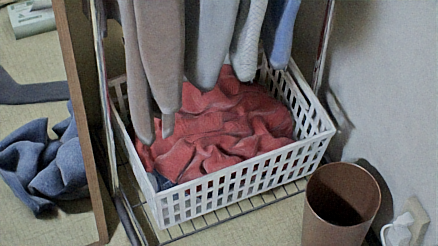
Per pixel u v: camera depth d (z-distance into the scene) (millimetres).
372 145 2286
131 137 2374
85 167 2166
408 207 2156
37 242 2286
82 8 2036
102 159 2449
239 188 2299
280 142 2333
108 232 2432
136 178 2383
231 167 2180
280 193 2506
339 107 2399
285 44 1734
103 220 2333
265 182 2334
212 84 1786
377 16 2039
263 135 2311
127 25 1609
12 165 2061
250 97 2346
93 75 2438
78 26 2268
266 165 2283
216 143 2292
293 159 2285
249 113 2333
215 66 1729
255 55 1724
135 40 1621
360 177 2285
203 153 2255
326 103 2471
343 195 2369
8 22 1782
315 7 2333
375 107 2200
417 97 1990
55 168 2125
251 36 1666
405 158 2140
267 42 1787
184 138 2277
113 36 2350
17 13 1776
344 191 2355
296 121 2419
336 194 2372
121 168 2534
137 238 2331
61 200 2212
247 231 2444
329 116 2482
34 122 1996
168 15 1529
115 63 2436
